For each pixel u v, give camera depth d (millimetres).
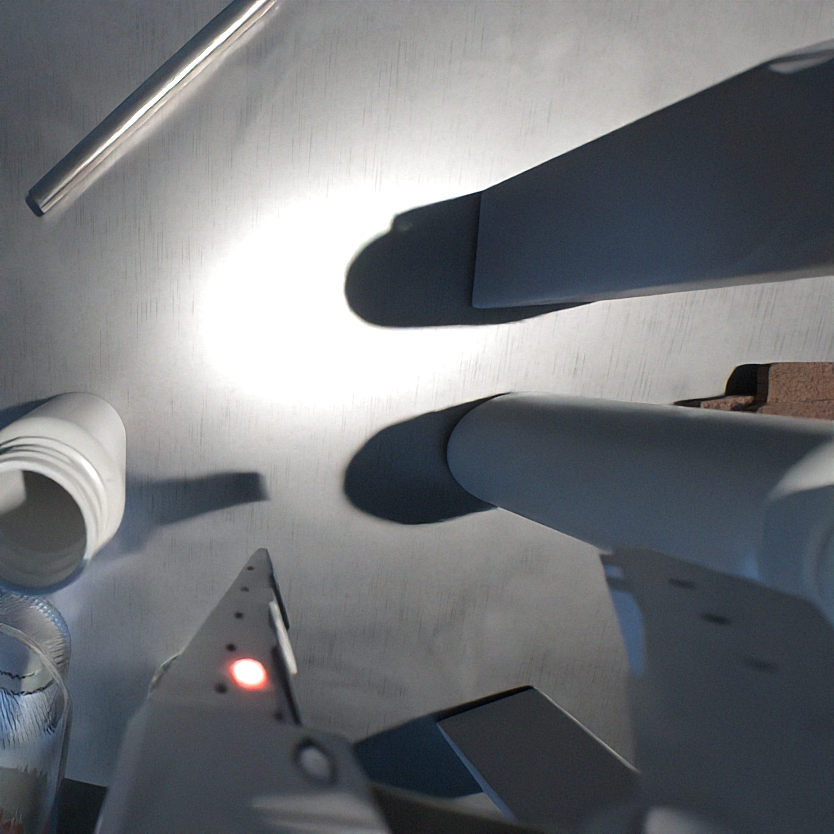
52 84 138
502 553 131
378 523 138
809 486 60
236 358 140
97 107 136
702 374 111
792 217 60
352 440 136
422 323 125
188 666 62
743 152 64
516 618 133
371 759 153
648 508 77
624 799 103
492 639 136
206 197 133
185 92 129
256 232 132
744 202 65
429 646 141
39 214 147
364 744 153
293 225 129
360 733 152
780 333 106
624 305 113
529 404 110
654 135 76
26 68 139
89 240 144
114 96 134
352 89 119
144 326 145
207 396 144
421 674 143
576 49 106
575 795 109
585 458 89
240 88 126
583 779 110
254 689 54
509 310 119
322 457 139
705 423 76
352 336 130
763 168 62
